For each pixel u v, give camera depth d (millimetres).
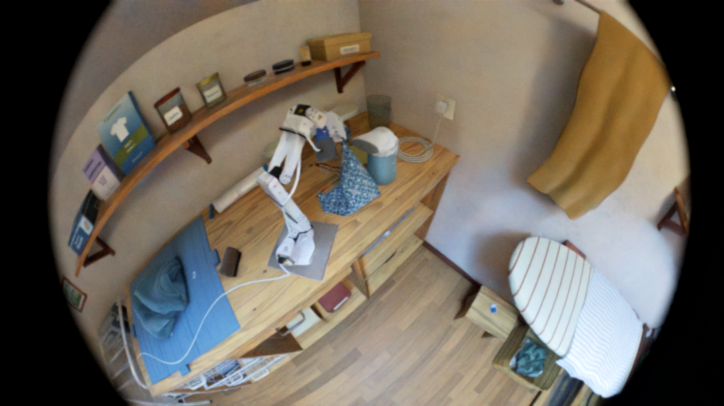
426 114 755
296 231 463
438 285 1211
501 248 824
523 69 369
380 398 737
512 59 376
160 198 458
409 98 767
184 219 577
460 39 452
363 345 985
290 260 452
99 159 155
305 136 340
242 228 570
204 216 608
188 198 562
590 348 180
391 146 556
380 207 602
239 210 621
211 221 592
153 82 271
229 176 671
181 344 280
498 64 419
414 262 1339
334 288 1072
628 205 224
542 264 428
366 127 906
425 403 682
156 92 298
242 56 459
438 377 796
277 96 646
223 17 322
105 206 194
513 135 519
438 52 538
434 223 1166
